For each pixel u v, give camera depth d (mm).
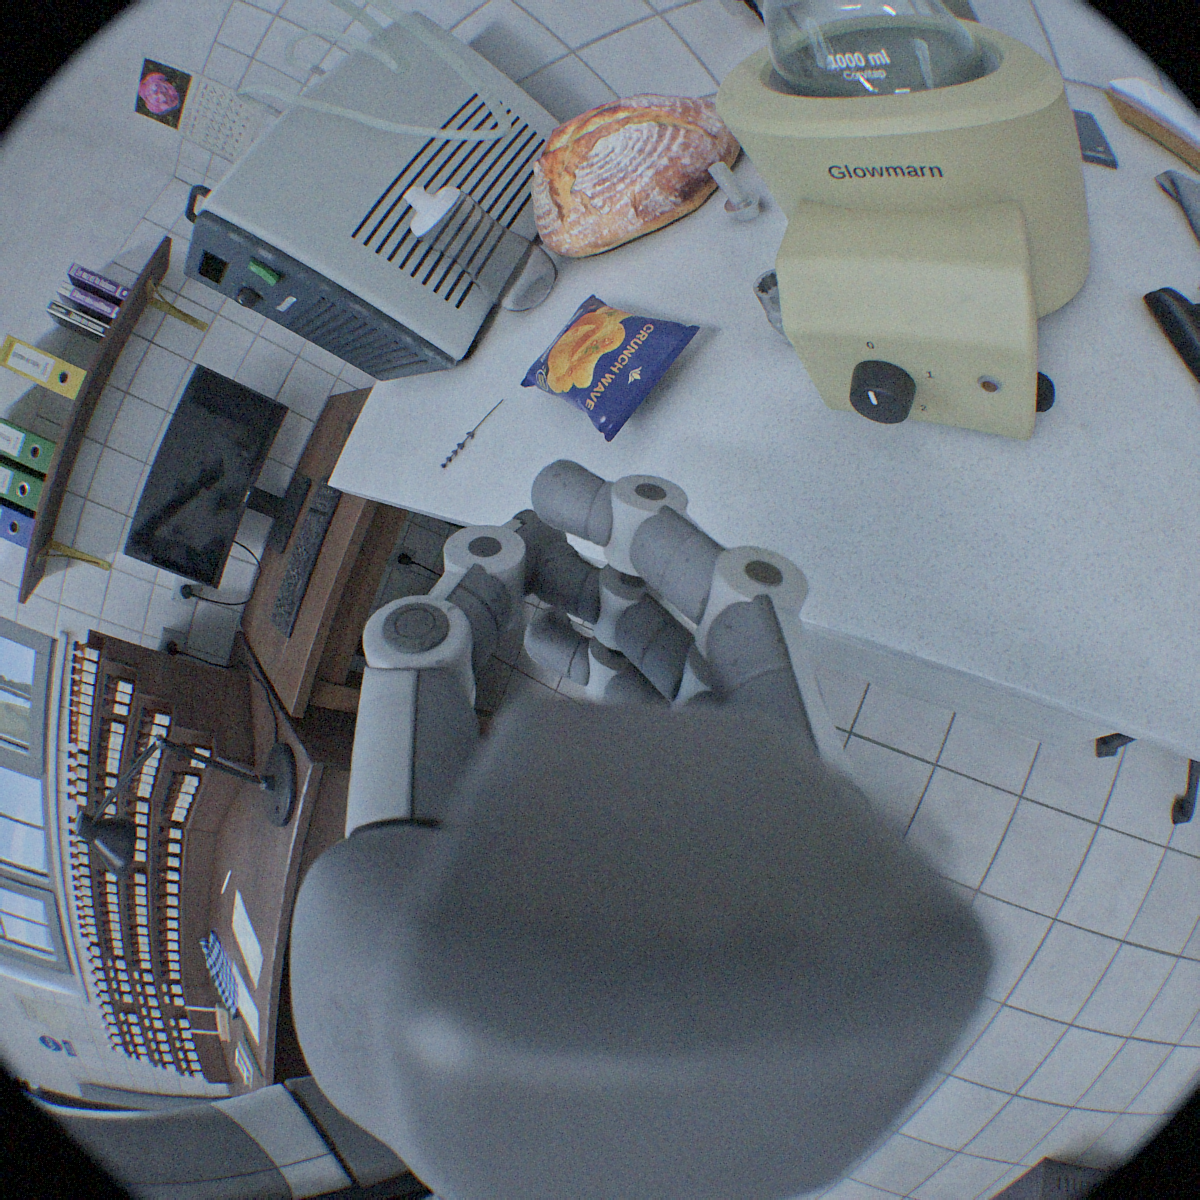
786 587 124
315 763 862
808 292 209
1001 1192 311
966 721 905
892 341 197
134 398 975
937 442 243
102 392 891
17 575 792
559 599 175
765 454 306
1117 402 177
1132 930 512
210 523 1110
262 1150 141
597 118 371
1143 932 490
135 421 997
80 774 952
